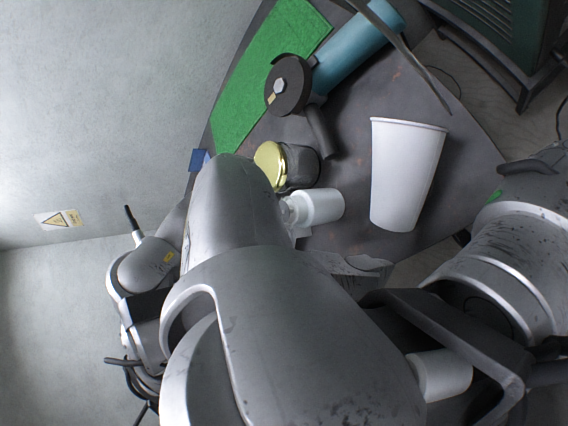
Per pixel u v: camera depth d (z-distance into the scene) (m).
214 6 0.435
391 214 0.223
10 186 0.483
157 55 0.493
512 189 0.061
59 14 0.225
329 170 0.362
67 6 0.223
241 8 0.469
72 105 0.458
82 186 0.755
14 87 0.271
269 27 0.431
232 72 0.599
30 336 0.599
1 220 0.545
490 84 0.577
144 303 0.126
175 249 0.176
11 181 0.473
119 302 0.120
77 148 0.595
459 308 0.069
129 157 0.780
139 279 0.138
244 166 0.107
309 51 0.351
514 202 0.055
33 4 0.151
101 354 0.826
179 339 0.061
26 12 0.152
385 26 0.079
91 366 0.753
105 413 0.639
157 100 0.631
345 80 0.310
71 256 0.988
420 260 0.948
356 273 0.099
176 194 1.169
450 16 0.435
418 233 0.254
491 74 0.504
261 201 0.085
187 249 0.073
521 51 0.251
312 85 0.303
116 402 0.716
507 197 0.060
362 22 0.208
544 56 0.207
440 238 0.231
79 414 0.543
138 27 0.390
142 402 0.798
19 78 0.266
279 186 0.332
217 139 0.705
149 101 0.618
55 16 0.221
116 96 0.533
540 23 0.127
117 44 0.397
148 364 0.106
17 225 0.645
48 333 0.687
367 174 0.307
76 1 0.229
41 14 0.188
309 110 0.327
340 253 0.362
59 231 0.890
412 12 0.601
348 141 0.325
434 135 0.173
